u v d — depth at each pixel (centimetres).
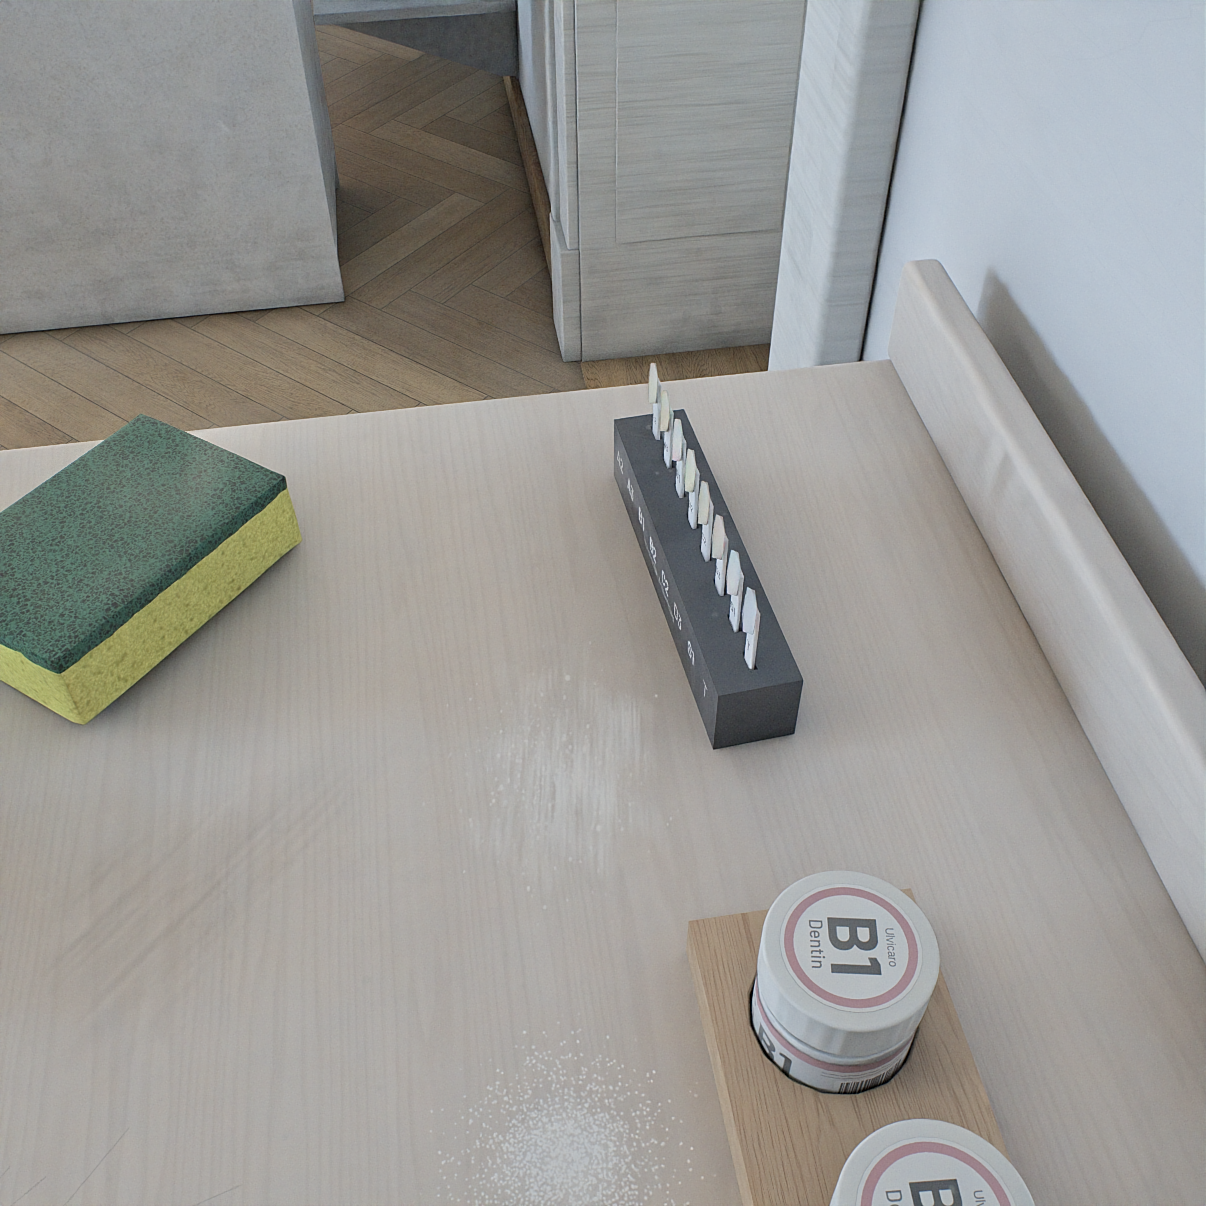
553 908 35.6
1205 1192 30.3
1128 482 42.0
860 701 40.6
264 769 38.9
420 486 47.6
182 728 40.0
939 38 52.5
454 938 35.0
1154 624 36.6
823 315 64.4
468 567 44.7
